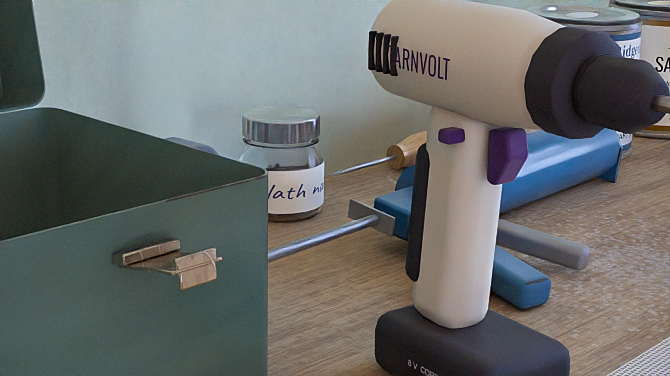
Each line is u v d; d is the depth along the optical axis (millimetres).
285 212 880
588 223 901
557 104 517
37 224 728
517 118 544
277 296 747
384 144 1116
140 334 543
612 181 1008
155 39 898
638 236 874
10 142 702
